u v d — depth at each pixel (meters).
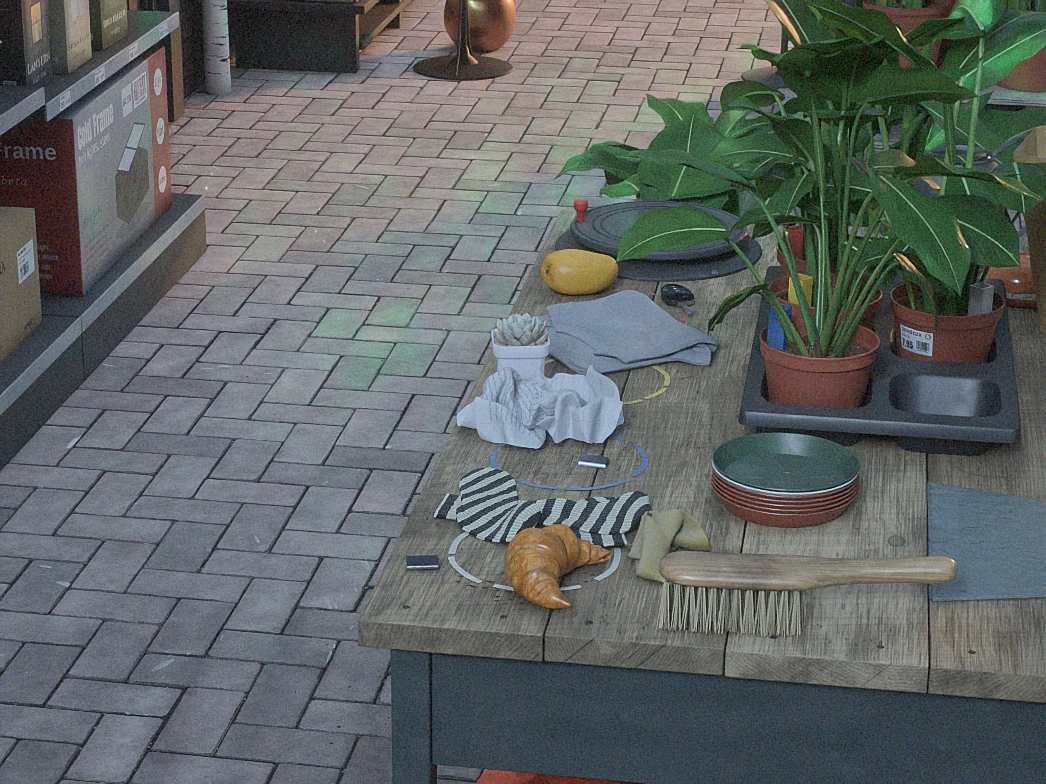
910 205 2.449
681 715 2.291
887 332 2.919
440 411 4.957
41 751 3.607
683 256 3.281
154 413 4.932
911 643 2.248
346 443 4.785
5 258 4.760
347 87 7.622
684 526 2.443
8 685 3.804
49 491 4.540
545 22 8.588
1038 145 3.081
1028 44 3.944
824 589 2.357
